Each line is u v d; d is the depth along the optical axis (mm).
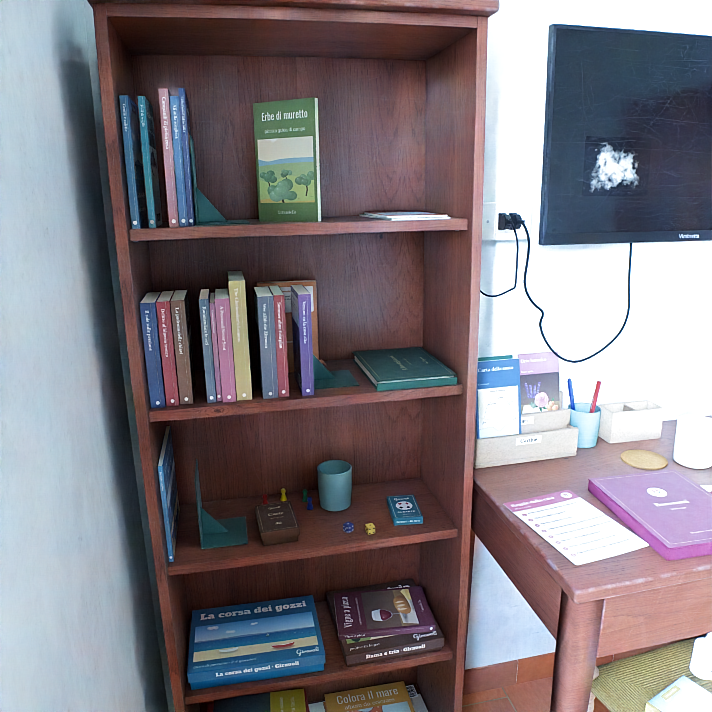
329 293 1236
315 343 1183
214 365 1016
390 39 993
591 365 1434
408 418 1345
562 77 1173
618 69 1193
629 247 1377
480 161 979
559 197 1235
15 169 636
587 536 1005
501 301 1343
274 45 1018
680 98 1236
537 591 1029
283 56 1105
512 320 1360
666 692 1023
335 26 907
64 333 794
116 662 934
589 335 1413
